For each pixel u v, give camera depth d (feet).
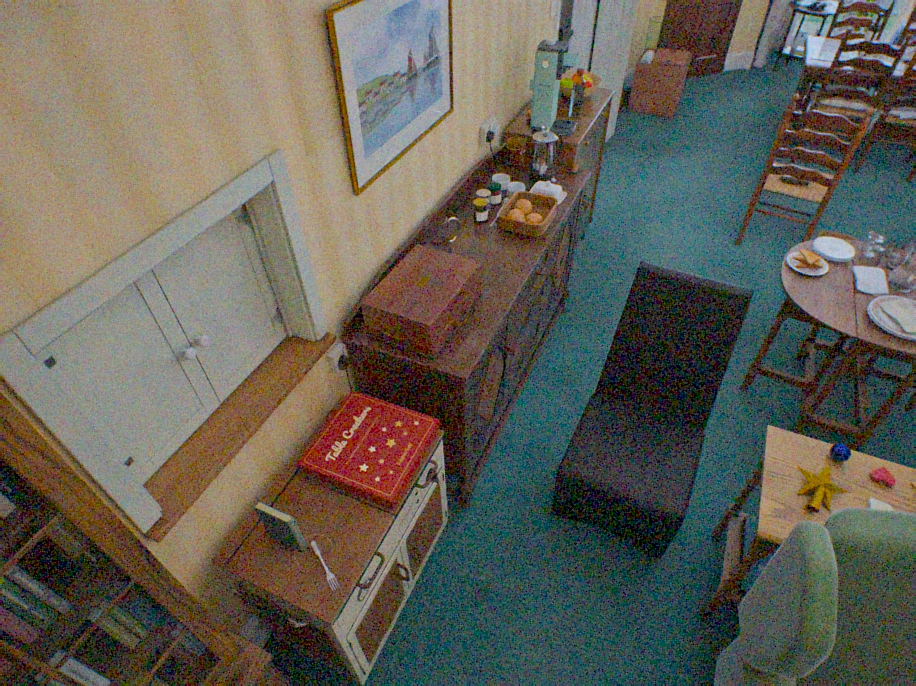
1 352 3.129
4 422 2.372
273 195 4.866
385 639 6.593
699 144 16.405
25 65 2.876
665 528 6.692
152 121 3.625
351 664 5.733
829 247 8.523
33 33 2.867
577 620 7.086
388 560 5.825
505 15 8.343
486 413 7.666
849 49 13.310
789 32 19.523
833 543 4.484
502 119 9.494
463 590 7.383
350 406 6.266
